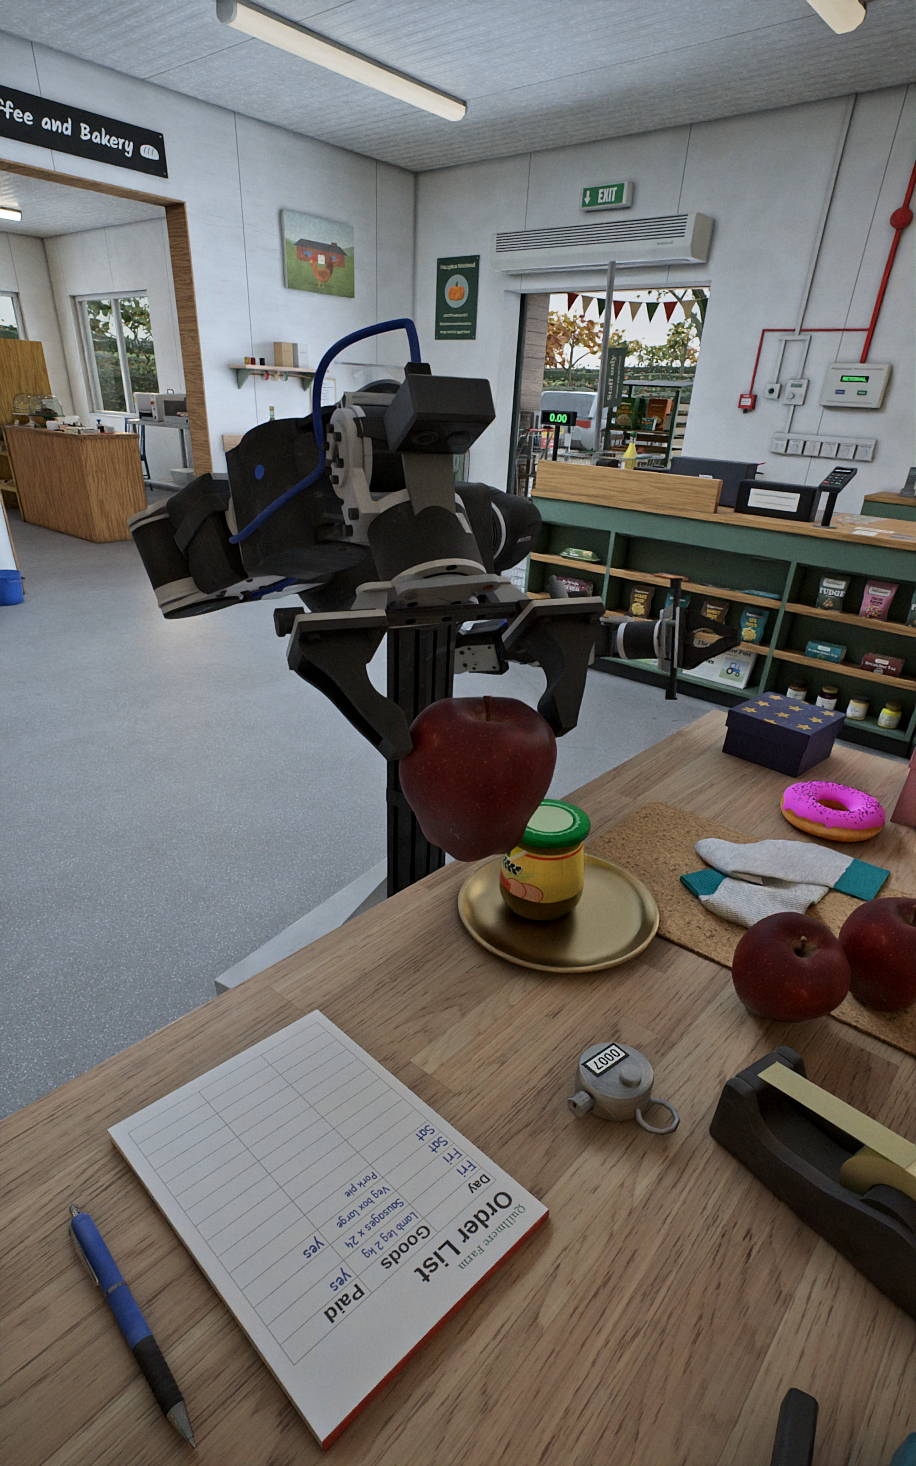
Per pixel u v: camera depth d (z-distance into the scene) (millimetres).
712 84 3860
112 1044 1548
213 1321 362
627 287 5096
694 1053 529
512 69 3792
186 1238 388
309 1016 533
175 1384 333
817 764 971
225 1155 432
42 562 5471
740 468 3266
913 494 4206
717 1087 503
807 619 3186
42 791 2476
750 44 3427
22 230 8691
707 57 3569
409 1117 461
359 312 5715
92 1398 332
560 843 599
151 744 2833
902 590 2918
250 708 3188
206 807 2436
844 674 3168
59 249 8966
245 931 1894
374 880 1374
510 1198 417
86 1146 441
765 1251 404
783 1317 375
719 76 3764
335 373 5756
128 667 3570
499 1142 458
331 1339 350
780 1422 321
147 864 2134
